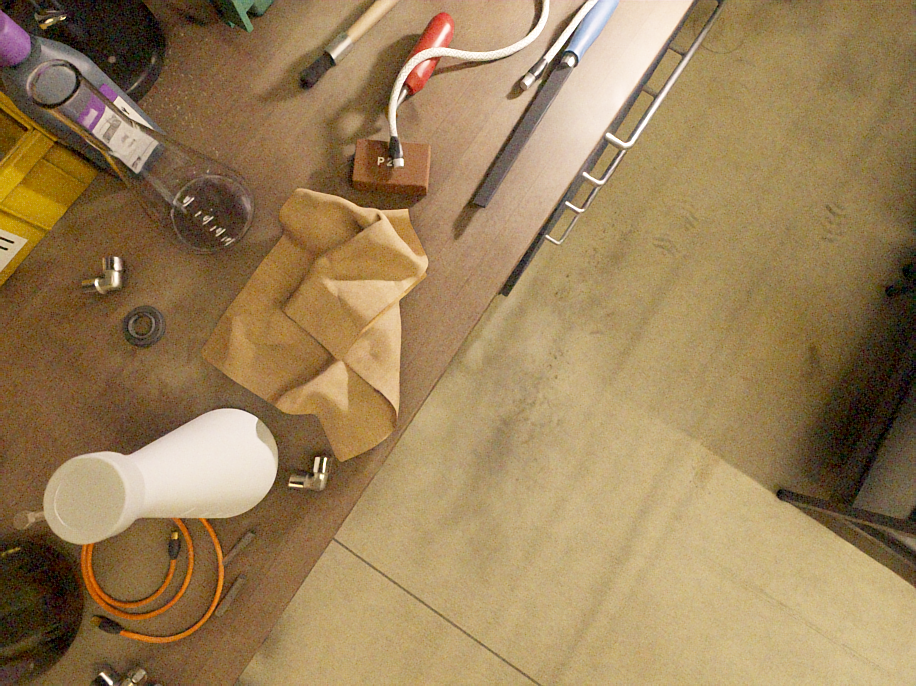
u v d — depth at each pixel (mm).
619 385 1313
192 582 387
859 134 1428
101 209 433
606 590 1235
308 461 402
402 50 458
